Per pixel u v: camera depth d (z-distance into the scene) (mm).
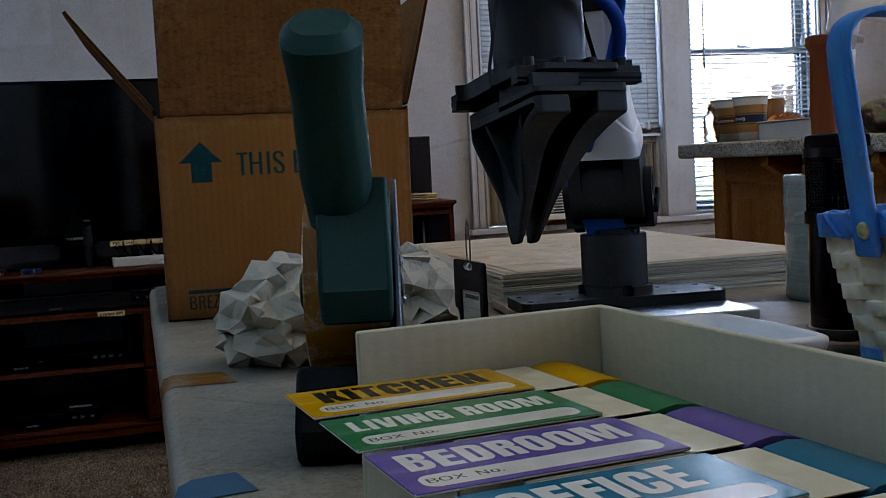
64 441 3414
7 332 3737
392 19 1137
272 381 775
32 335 3851
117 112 3665
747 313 938
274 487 516
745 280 1174
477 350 466
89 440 3628
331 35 491
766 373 381
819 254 771
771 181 2625
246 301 794
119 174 3677
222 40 1098
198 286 1118
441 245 1527
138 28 3904
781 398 375
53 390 3879
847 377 344
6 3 3775
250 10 1099
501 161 662
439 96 4236
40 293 3852
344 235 557
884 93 4819
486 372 452
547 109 591
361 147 537
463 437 353
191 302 1117
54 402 3791
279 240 1136
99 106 3648
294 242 1140
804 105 4779
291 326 802
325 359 593
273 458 568
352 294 551
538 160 637
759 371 385
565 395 408
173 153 1105
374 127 1155
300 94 509
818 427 358
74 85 3622
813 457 310
